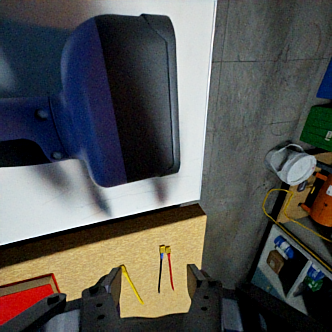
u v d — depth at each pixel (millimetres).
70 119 85
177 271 268
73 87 69
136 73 73
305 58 1122
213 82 1013
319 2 985
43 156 91
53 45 112
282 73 1122
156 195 197
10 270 173
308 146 1544
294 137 1436
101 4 110
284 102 1236
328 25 1065
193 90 153
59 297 92
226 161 1336
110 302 75
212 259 1977
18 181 145
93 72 68
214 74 993
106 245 197
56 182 155
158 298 290
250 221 1840
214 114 1113
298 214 1812
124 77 72
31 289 177
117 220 227
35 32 107
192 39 134
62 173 153
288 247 1834
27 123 82
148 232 207
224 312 95
